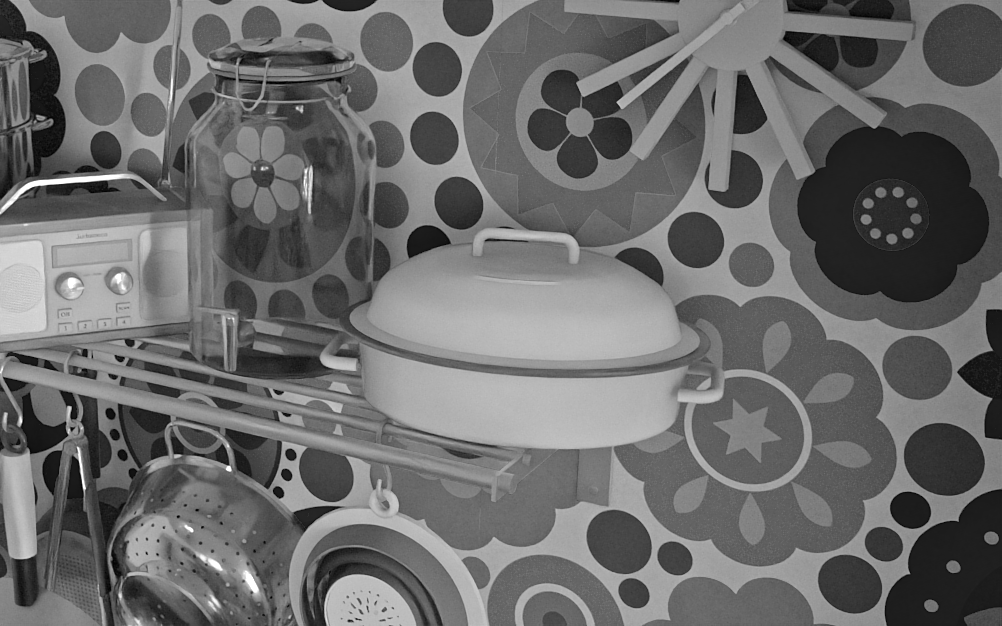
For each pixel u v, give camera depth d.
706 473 1.589
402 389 1.469
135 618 1.728
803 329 1.507
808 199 1.475
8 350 1.667
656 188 1.541
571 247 1.467
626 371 1.401
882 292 1.463
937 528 1.492
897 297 1.458
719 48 1.448
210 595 1.649
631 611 1.666
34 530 1.700
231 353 1.557
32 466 2.020
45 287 1.662
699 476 1.593
